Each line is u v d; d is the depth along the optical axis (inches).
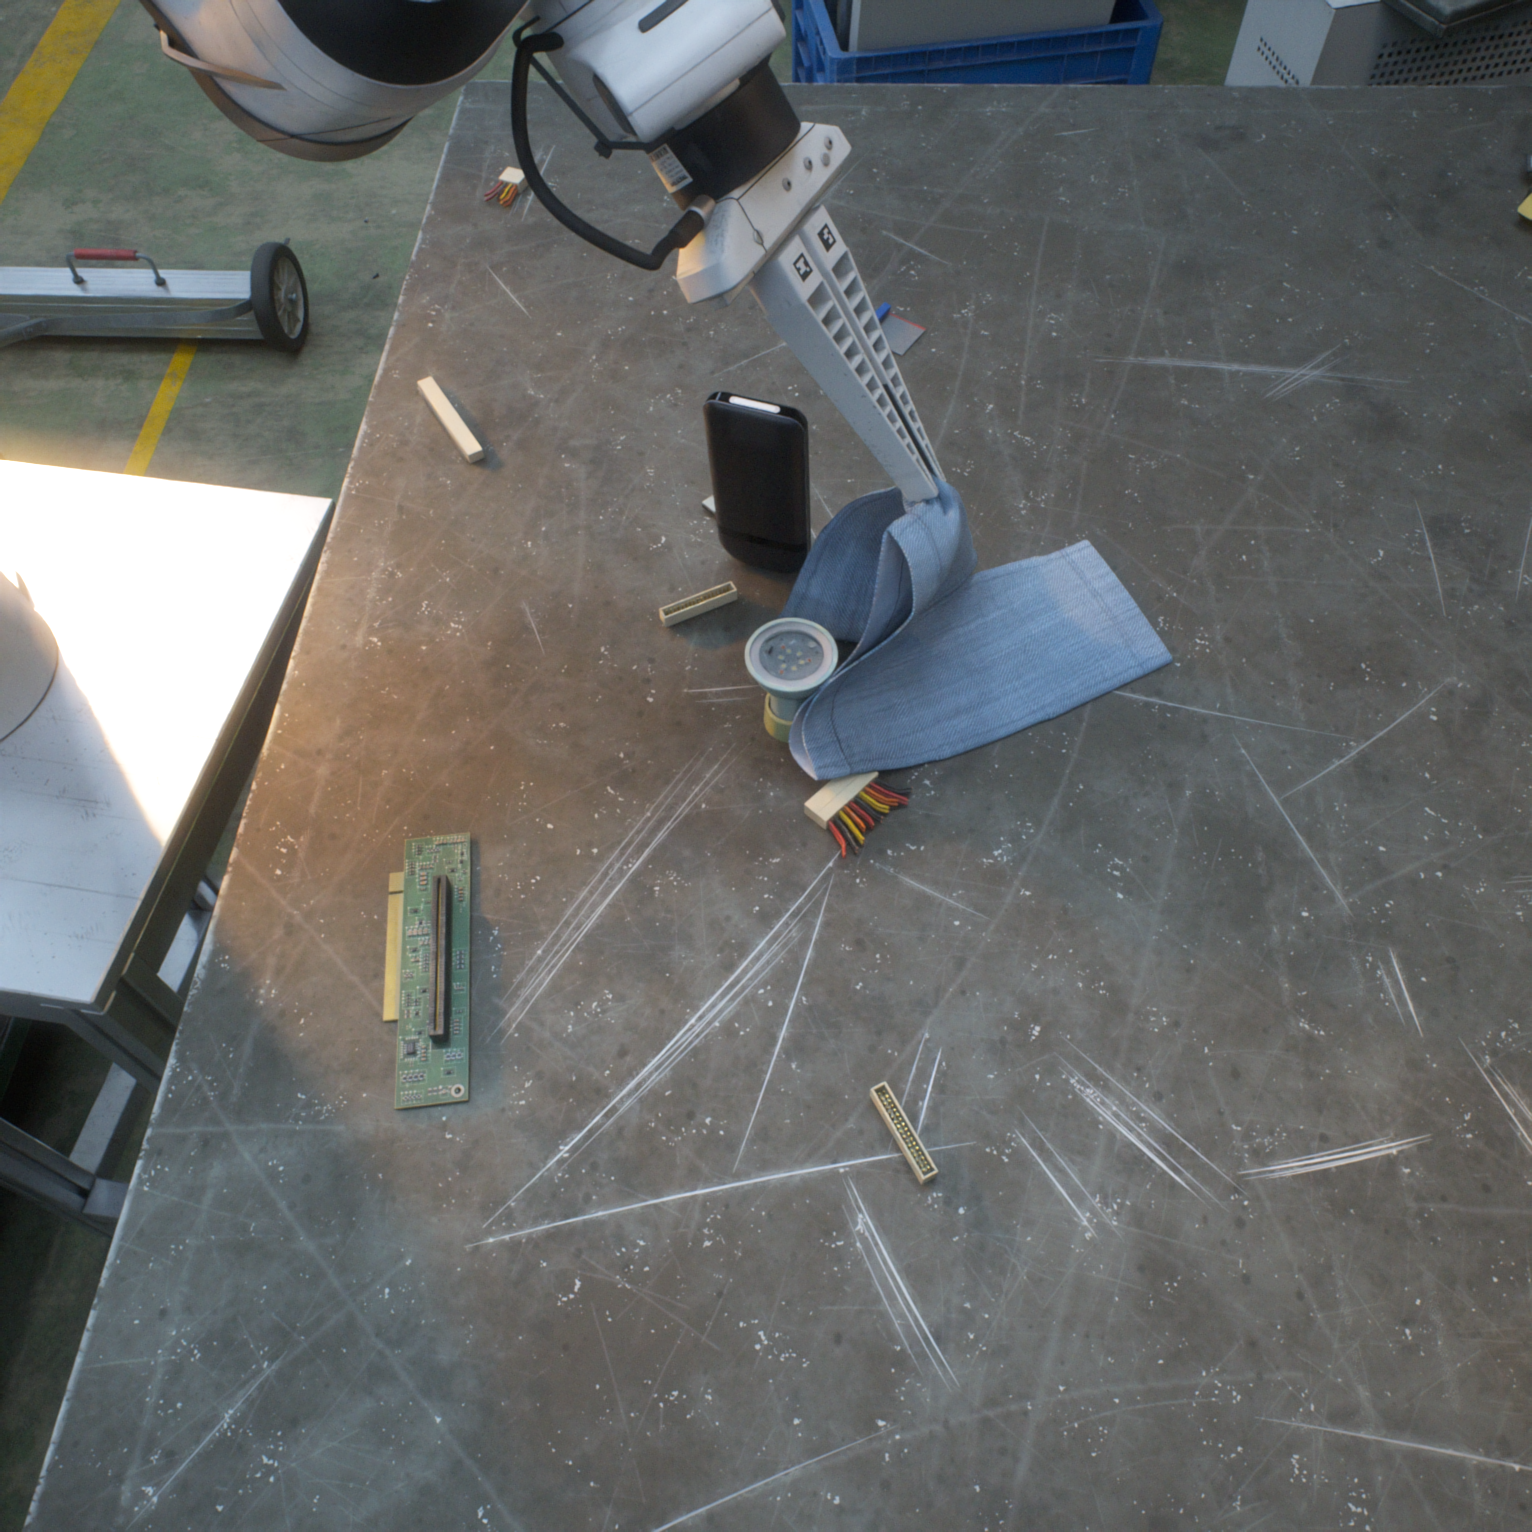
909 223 39.14
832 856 27.39
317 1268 23.02
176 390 86.78
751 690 29.77
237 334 87.27
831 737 28.11
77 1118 59.99
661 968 26.05
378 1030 25.42
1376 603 30.90
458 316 37.09
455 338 36.57
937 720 29.11
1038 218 39.18
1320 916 26.48
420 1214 23.50
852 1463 21.25
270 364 88.11
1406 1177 23.62
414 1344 22.32
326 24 16.82
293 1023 25.53
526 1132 24.29
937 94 42.85
